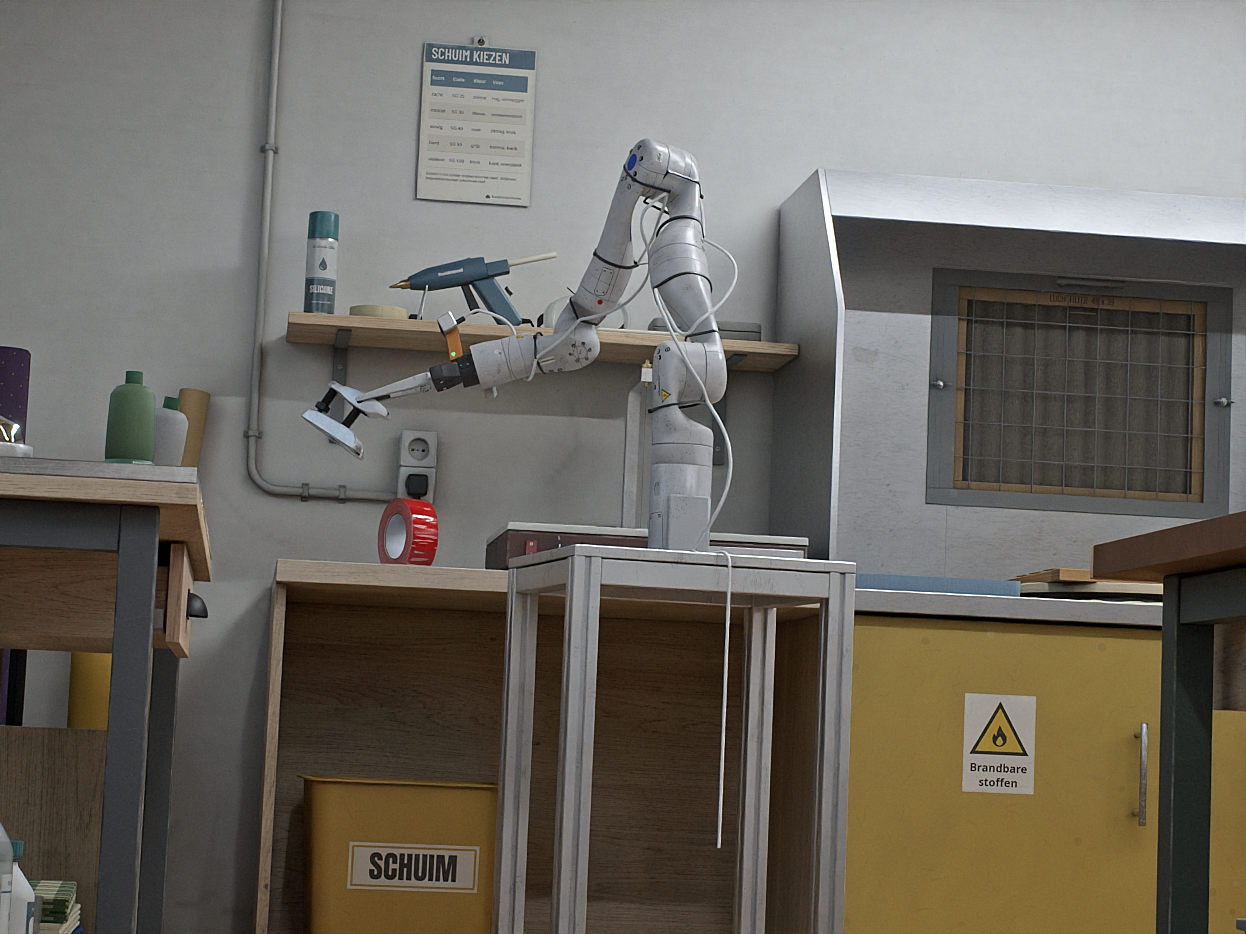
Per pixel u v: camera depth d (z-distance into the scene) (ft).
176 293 16.369
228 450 16.318
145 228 16.383
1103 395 16.706
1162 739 10.880
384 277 16.554
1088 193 16.024
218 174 16.477
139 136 16.434
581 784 12.563
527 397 16.602
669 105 16.911
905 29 17.174
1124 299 16.826
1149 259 16.848
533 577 13.338
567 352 14.563
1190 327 16.947
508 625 13.709
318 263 16.085
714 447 16.705
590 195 16.784
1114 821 14.754
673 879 16.385
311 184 16.550
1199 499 16.763
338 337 16.031
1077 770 14.754
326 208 16.548
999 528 16.541
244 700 16.181
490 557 15.556
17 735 13.981
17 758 13.969
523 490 16.541
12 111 16.343
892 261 16.618
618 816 16.377
